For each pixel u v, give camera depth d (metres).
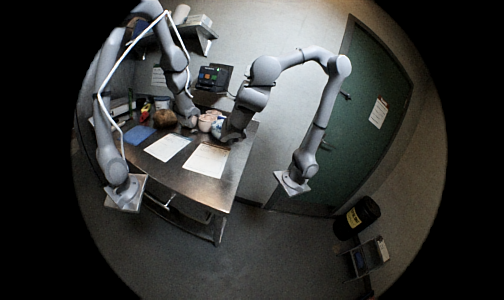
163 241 0.591
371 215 0.776
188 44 0.534
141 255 0.363
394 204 0.686
